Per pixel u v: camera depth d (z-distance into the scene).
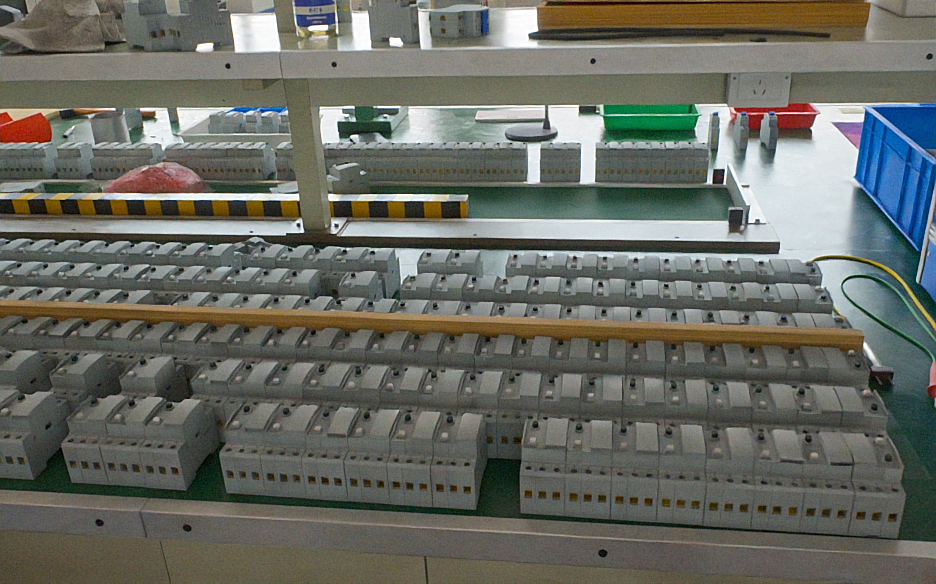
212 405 0.902
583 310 1.025
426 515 0.796
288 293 1.143
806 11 1.183
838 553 0.735
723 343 0.941
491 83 1.320
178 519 0.816
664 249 1.368
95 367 0.954
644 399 0.851
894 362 1.022
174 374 0.963
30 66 1.203
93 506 0.826
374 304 1.077
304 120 1.383
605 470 0.774
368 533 0.793
